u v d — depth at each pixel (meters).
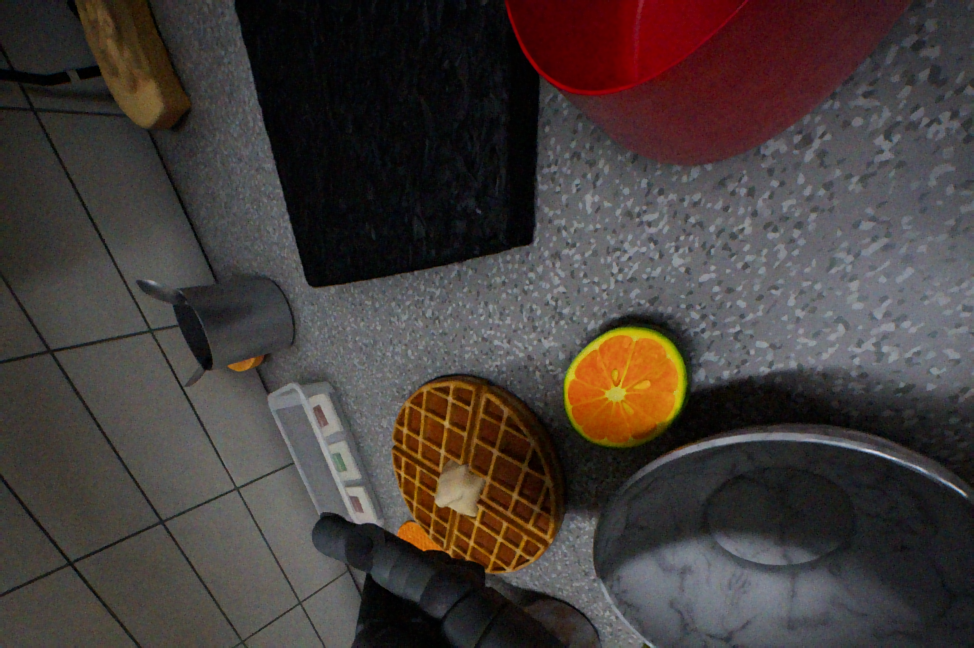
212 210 0.396
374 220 0.233
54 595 0.404
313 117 0.225
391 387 0.342
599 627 0.313
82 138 0.367
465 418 0.285
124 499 0.433
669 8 0.131
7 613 0.381
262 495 0.535
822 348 0.149
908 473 0.129
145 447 0.439
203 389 0.470
